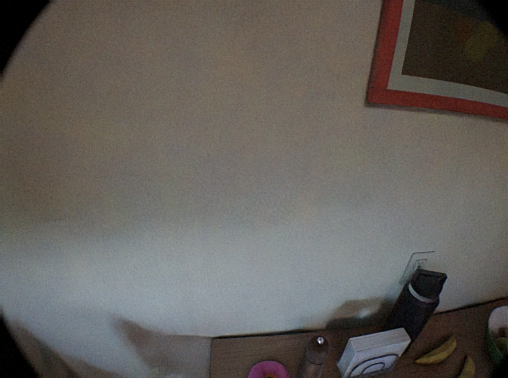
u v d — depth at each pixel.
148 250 0.520
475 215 0.584
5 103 0.345
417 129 0.455
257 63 0.375
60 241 0.485
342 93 0.410
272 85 0.393
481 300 0.795
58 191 0.433
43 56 0.326
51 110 0.366
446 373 0.578
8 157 0.389
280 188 0.484
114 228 0.485
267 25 0.350
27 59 0.322
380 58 0.365
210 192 0.471
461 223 0.590
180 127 0.408
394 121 0.443
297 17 0.349
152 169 0.436
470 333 0.681
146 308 0.606
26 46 0.311
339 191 0.502
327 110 0.421
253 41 0.359
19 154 0.390
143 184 0.448
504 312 0.651
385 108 0.430
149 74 0.364
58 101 0.362
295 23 0.353
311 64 0.383
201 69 0.370
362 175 0.490
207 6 0.330
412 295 0.570
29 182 0.417
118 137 0.403
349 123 0.436
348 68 0.392
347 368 0.558
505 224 0.619
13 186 0.416
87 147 0.403
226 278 0.583
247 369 0.597
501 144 0.492
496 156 0.506
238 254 0.552
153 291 0.579
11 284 0.529
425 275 0.550
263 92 0.396
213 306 0.626
